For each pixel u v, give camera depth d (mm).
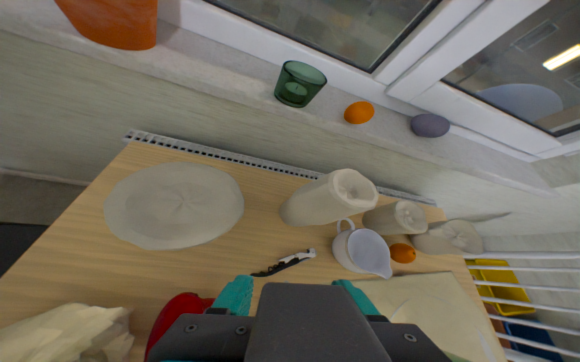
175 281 256
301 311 55
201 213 265
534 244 1122
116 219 216
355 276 353
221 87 282
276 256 322
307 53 348
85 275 229
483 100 427
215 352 59
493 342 359
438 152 419
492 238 1294
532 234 1142
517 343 1021
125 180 242
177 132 439
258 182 391
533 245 1124
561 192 581
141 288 241
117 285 235
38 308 203
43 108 395
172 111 374
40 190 799
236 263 295
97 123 430
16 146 568
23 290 207
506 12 259
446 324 345
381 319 86
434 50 314
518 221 910
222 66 306
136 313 227
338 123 338
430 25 294
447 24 292
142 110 378
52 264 225
